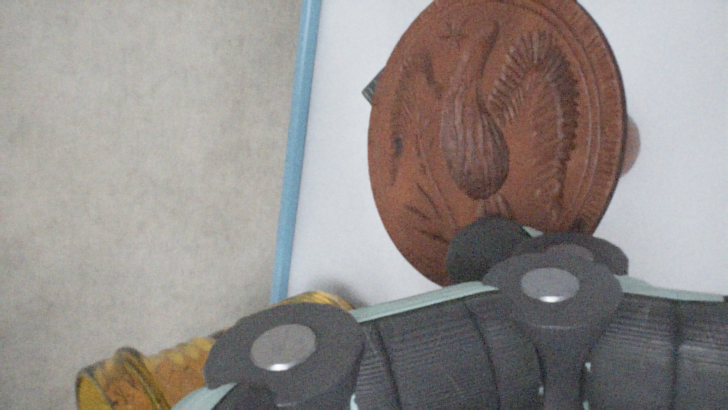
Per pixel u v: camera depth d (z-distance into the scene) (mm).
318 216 427
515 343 77
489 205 177
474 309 80
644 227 226
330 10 397
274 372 73
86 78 429
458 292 85
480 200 180
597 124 146
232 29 484
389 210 217
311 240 437
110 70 437
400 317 81
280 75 527
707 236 207
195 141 499
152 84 460
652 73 220
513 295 83
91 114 440
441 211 194
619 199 234
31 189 432
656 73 218
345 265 401
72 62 419
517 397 76
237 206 547
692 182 210
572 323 75
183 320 555
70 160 442
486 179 184
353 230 390
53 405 504
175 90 472
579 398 80
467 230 138
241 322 84
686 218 213
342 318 82
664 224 219
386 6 347
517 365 76
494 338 77
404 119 208
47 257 457
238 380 72
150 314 531
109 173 463
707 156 205
